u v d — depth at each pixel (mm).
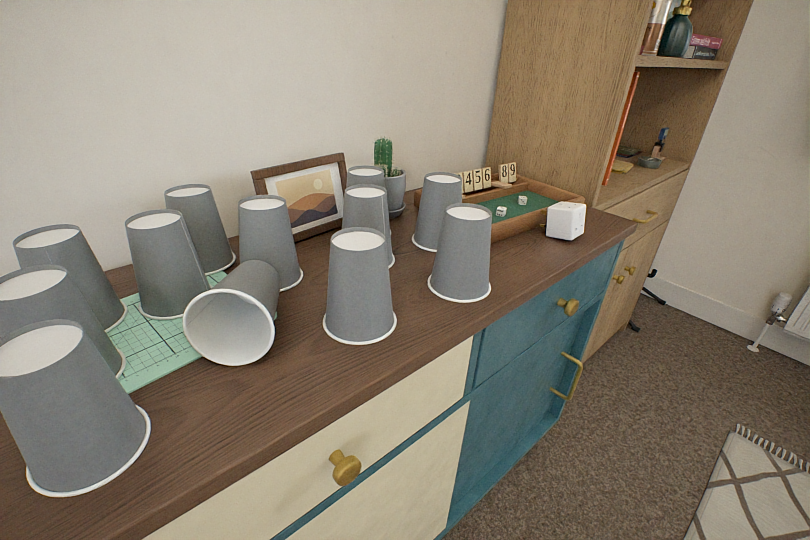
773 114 1418
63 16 445
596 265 762
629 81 756
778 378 1483
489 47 928
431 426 562
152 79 528
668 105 1325
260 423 352
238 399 374
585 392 1401
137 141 546
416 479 616
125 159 546
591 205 883
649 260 1488
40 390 249
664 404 1361
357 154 805
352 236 445
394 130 843
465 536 973
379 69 757
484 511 1029
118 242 582
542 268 616
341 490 469
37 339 276
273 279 464
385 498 569
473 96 960
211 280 548
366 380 402
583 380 1451
